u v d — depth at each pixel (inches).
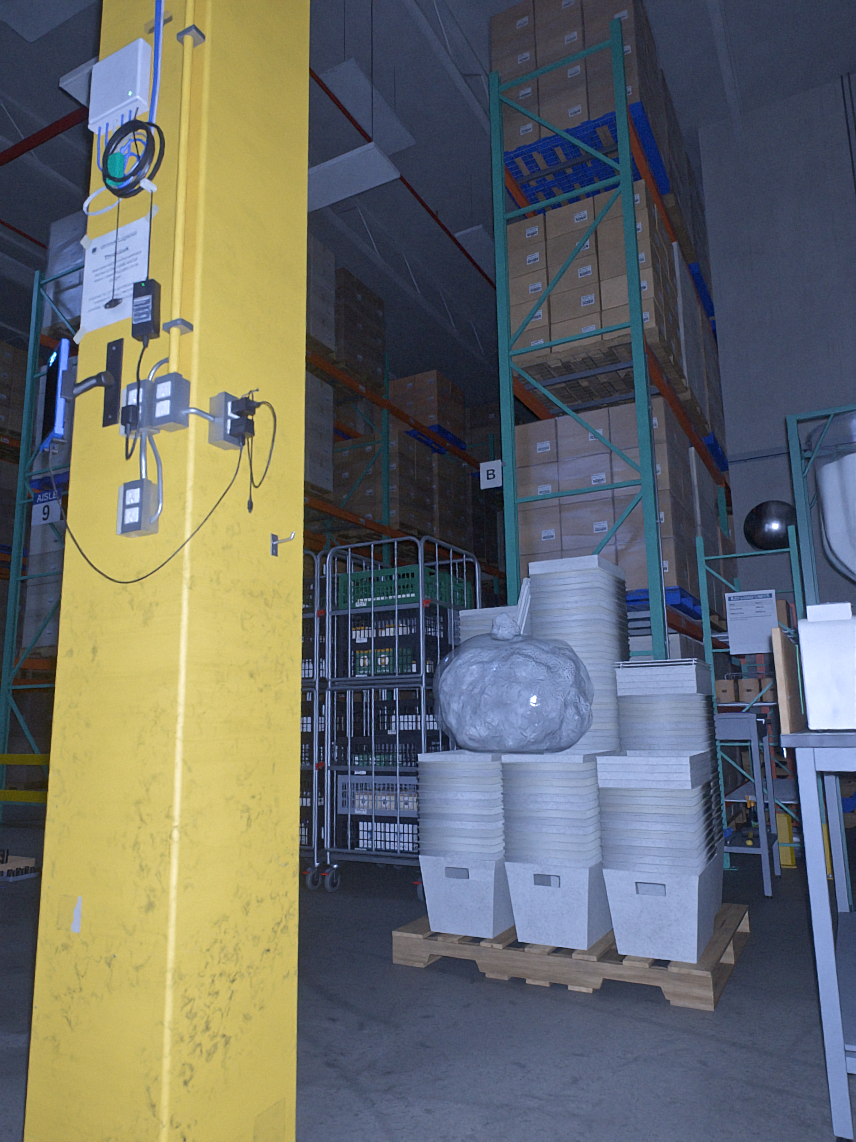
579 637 136.89
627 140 222.29
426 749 166.69
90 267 71.55
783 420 336.81
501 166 241.89
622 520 207.06
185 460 61.80
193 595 60.31
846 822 255.77
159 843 56.99
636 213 227.57
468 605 199.36
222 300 66.76
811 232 343.20
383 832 169.96
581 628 136.93
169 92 69.98
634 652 200.27
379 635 187.10
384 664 179.19
